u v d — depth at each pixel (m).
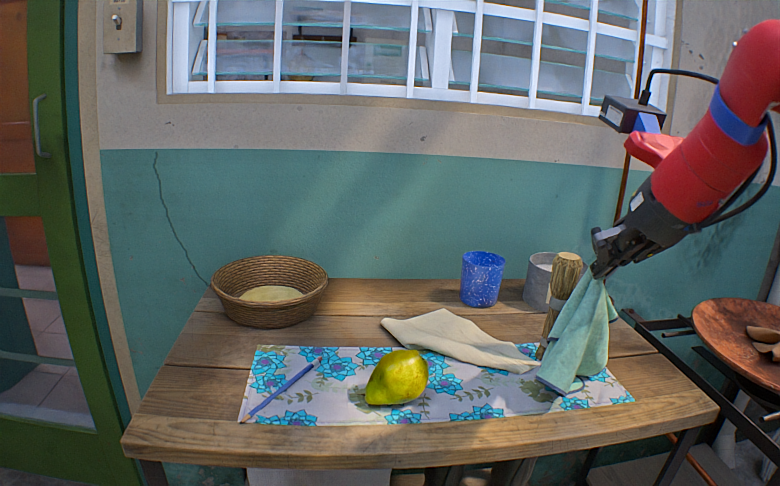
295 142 0.846
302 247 0.914
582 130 0.888
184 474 1.096
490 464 1.175
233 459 0.452
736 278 1.064
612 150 0.908
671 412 0.519
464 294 0.834
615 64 1.654
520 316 0.798
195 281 0.916
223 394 0.542
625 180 0.908
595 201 0.942
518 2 2.624
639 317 0.996
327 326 0.735
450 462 0.480
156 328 0.943
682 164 0.357
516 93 2.732
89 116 0.789
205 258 0.902
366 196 0.892
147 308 0.926
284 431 0.488
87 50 0.747
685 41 0.840
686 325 0.955
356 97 0.834
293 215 0.891
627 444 1.225
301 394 0.557
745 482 1.146
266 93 0.815
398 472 1.149
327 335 0.708
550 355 0.537
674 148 0.415
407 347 0.672
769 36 0.239
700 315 0.850
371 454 0.465
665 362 0.640
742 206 0.350
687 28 0.831
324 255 0.924
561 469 1.222
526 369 0.623
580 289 0.558
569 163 0.909
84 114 0.786
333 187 0.881
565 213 0.944
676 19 0.827
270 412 0.517
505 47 2.890
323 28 2.814
